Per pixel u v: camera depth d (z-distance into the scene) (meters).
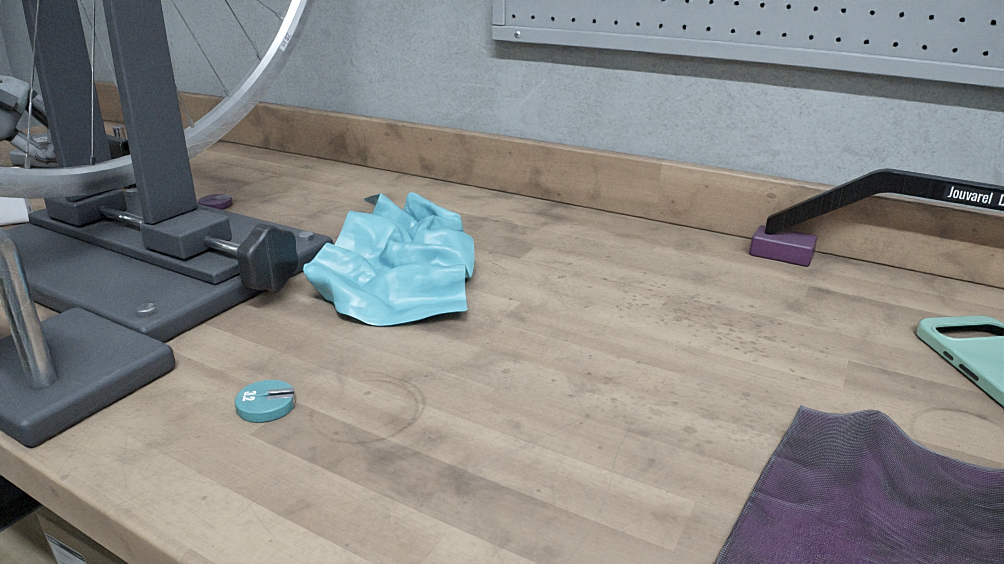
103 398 0.458
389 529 0.371
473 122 0.896
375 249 0.653
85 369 0.467
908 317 0.593
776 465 0.415
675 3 0.704
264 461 0.419
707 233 0.767
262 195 0.871
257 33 1.022
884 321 0.586
